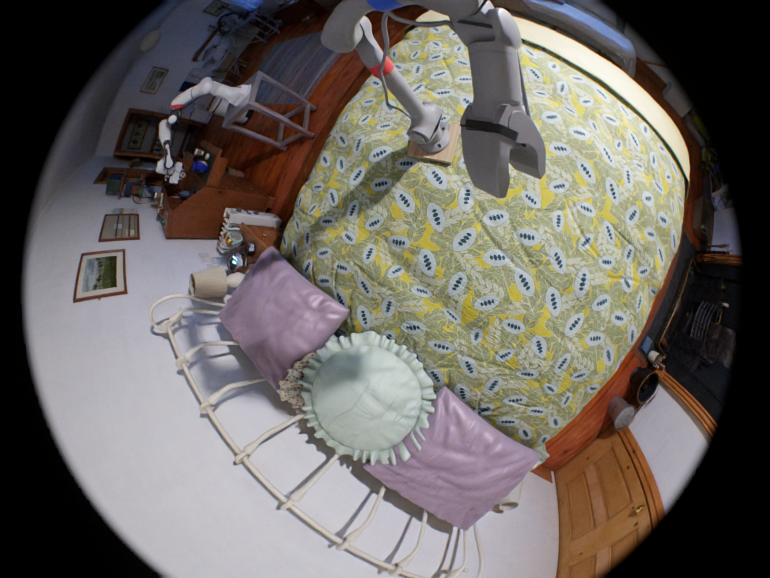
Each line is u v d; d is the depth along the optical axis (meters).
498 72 0.149
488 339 0.623
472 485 0.494
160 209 1.176
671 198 0.246
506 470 0.501
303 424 0.830
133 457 0.231
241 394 0.775
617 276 0.428
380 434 0.626
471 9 0.085
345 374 0.681
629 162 0.329
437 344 0.689
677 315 0.557
